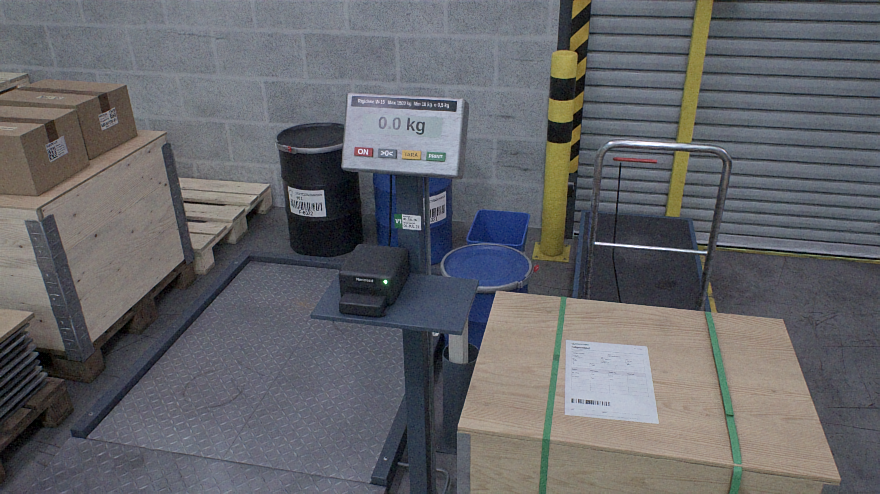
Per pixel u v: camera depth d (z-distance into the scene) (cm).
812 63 313.6
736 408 165.6
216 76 384.7
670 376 176.2
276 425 244.6
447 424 236.4
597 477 159.7
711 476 152.7
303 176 339.1
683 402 167.6
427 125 143.5
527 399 169.3
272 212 407.6
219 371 271.4
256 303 313.7
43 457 238.9
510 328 195.5
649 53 327.3
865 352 284.0
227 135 400.1
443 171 143.4
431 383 183.0
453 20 344.3
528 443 159.4
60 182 257.8
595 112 343.7
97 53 393.6
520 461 162.3
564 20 332.6
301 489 219.8
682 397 169.2
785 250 352.3
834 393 262.3
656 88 333.8
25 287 256.5
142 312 301.6
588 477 160.2
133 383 264.7
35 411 241.1
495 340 190.6
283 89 379.9
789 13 306.3
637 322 197.2
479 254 270.0
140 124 408.9
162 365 275.2
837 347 287.2
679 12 315.4
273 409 251.9
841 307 312.9
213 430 242.8
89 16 384.3
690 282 277.2
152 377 268.8
